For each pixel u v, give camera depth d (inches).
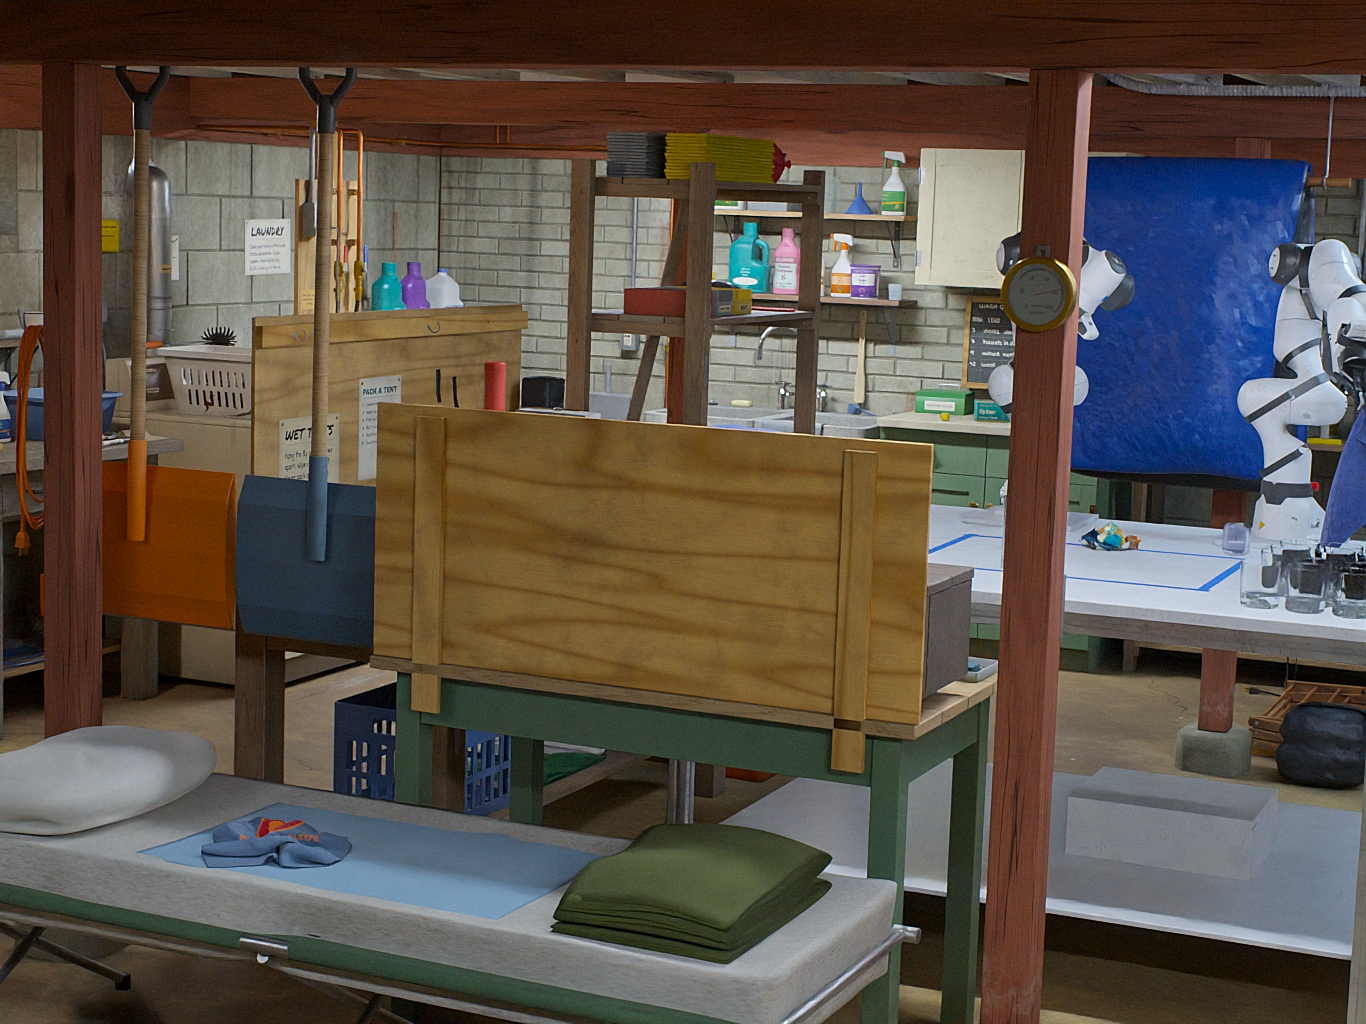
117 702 300.50
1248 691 330.46
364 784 263.03
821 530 167.52
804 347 296.44
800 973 146.31
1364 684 339.80
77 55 190.63
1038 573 161.85
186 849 166.71
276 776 217.10
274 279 358.53
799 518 168.15
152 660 303.18
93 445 198.32
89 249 195.68
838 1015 193.00
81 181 194.03
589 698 178.44
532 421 176.58
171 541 201.20
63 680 199.51
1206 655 282.54
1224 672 281.83
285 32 181.96
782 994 143.51
